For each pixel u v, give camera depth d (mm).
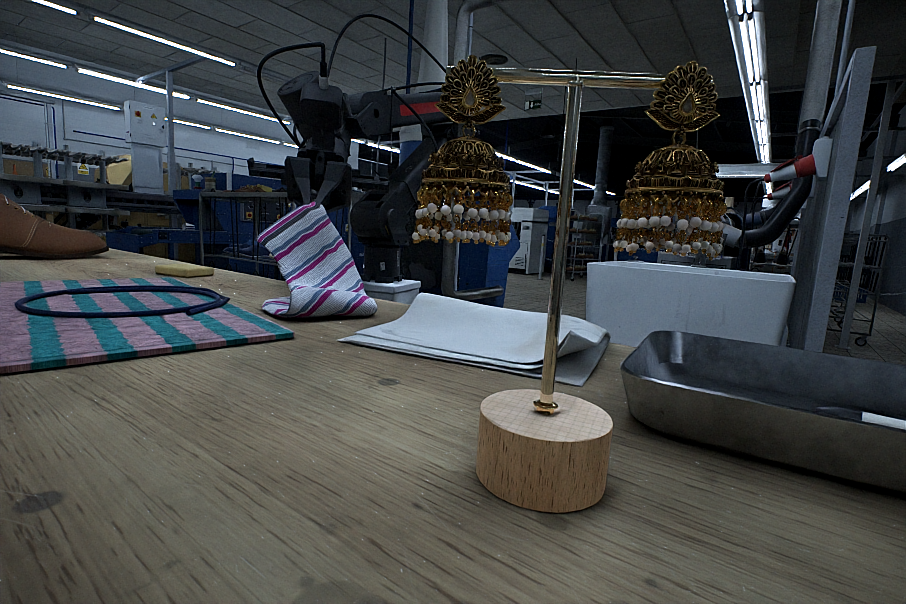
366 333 365
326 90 521
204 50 5141
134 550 121
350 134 651
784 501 164
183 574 114
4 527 126
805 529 148
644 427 224
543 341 348
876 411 254
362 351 330
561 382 285
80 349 276
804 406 256
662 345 318
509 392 188
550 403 167
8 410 199
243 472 163
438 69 3284
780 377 287
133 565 116
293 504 146
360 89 9012
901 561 134
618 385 288
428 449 189
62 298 428
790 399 267
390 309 506
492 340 366
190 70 8384
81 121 8203
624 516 150
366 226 718
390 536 134
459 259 3719
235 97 10111
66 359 256
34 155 4819
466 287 3697
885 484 169
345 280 512
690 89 142
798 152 1914
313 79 567
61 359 255
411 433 203
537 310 5784
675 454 197
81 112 8184
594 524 145
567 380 287
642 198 143
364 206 721
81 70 5956
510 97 8952
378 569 121
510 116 10393
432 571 121
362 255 6371
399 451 186
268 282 666
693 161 138
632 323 1492
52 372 249
